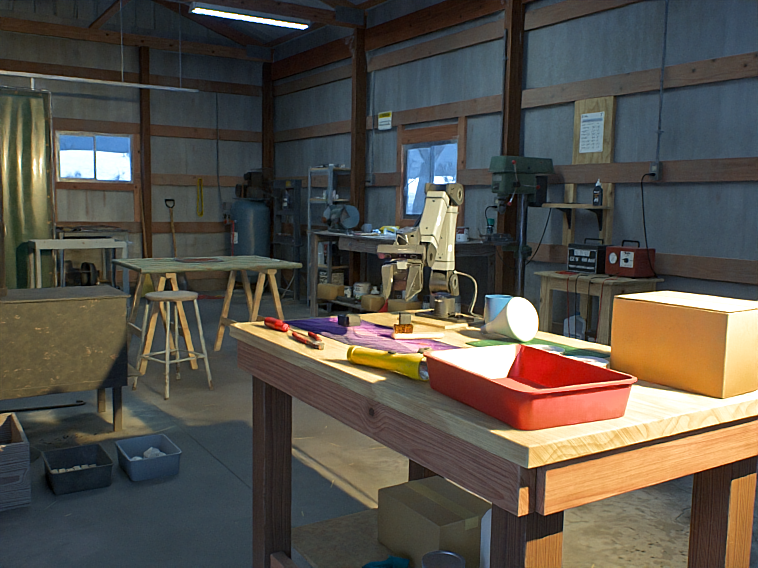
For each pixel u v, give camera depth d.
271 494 2.146
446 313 2.251
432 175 7.185
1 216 3.665
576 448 1.175
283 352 1.856
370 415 1.533
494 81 6.345
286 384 1.878
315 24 8.739
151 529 2.756
